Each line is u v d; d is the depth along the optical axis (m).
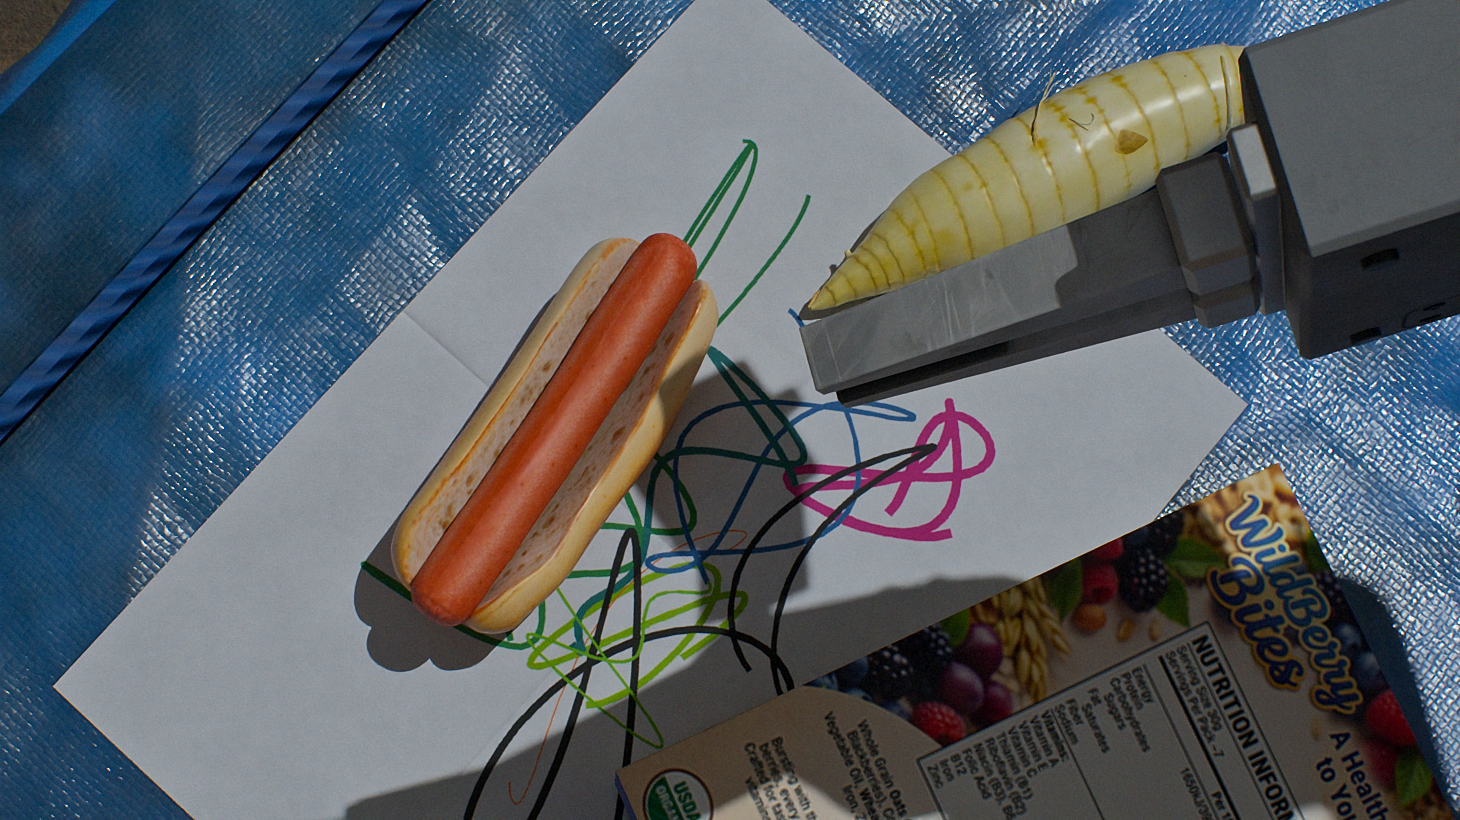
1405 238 0.328
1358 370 0.676
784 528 0.655
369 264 0.668
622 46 0.688
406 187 0.674
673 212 0.676
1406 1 0.322
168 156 0.673
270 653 0.640
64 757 0.630
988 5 0.697
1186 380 0.672
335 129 0.677
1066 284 0.365
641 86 0.685
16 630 0.638
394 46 0.684
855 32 0.693
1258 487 0.603
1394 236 0.324
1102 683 0.589
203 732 0.634
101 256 0.665
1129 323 0.397
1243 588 0.597
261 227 0.669
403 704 0.638
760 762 0.579
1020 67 0.693
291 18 0.685
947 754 0.582
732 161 0.681
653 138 0.681
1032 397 0.668
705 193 0.678
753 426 0.662
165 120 0.676
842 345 0.382
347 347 0.662
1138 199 0.360
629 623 0.647
